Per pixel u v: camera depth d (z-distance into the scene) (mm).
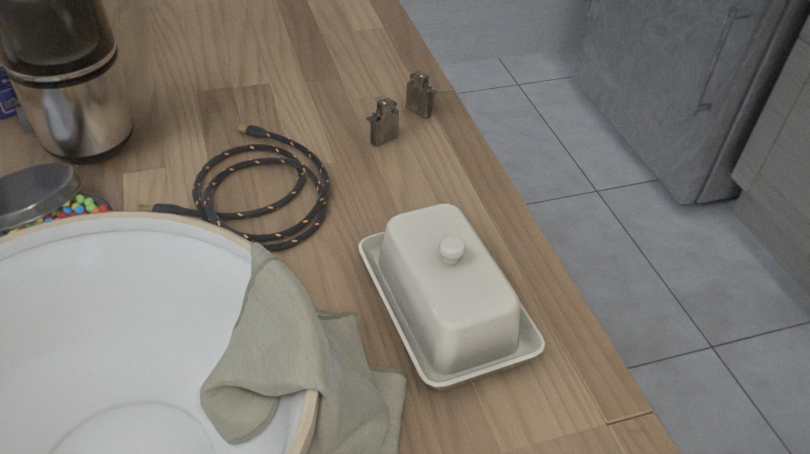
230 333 535
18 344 518
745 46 1688
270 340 461
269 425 492
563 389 583
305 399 409
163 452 521
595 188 2155
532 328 603
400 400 561
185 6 1021
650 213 2082
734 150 1937
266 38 965
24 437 508
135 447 523
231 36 966
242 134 812
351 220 717
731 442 1558
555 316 637
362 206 732
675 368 1693
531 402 573
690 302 1842
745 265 1944
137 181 748
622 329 1772
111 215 510
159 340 551
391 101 779
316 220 705
